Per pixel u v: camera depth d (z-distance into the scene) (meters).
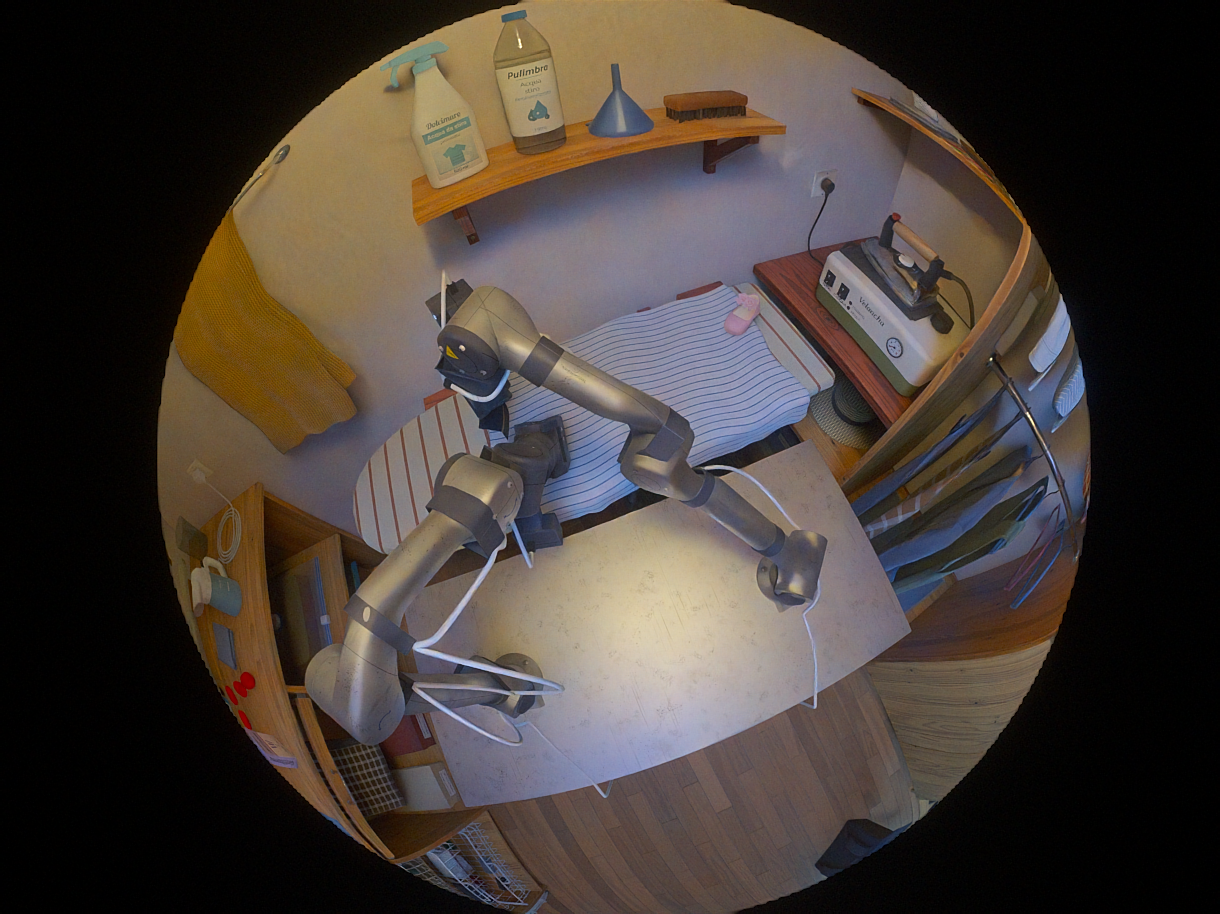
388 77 0.296
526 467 0.411
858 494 1.485
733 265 0.983
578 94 0.475
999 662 0.518
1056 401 0.355
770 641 0.643
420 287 0.674
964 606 0.963
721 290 0.945
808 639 0.636
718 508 0.469
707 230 0.847
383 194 0.485
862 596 0.656
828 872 0.636
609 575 0.722
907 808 0.880
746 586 0.691
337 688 0.217
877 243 0.733
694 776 1.157
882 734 1.118
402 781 1.017
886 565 1.015
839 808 0.996
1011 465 0.708
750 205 0.818
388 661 0.246
